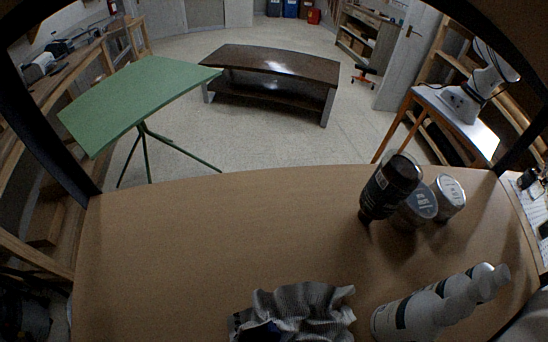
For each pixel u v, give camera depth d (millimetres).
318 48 2835
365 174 400
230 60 1549
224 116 1835
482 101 468
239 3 2855
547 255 319
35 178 1220
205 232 339
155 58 1000
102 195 369
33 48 798
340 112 1932
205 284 304
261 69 1472
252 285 305
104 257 315
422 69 1377
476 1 65
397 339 219
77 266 305
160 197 367
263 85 1826
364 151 1690
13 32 68
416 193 306
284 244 333
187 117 1837
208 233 338
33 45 781
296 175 392
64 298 1097
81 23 1305
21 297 812
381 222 354
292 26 3523
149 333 270
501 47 118
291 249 330
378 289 303
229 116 1836
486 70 366
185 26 3110
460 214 370
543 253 323
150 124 1809
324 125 1766
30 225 993
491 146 533
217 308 290
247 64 1506
